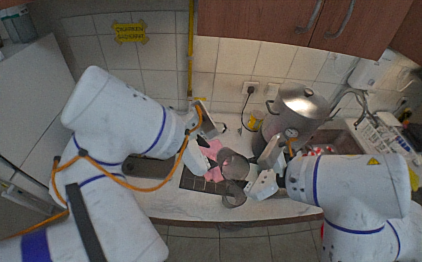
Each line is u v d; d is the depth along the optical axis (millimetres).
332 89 836
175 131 274
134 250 139
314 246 1008
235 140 862
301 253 984
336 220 182
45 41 595
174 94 930
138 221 174
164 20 651
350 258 144
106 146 208
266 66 773
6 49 503
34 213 948
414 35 453
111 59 787
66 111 168
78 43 725
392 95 823
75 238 123
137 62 796
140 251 140
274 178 310
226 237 1136
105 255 125
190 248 1071
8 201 749
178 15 635
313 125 493
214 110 1002
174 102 973
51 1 581
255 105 957
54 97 685
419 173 597
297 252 995
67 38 704
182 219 562
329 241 182
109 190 190
